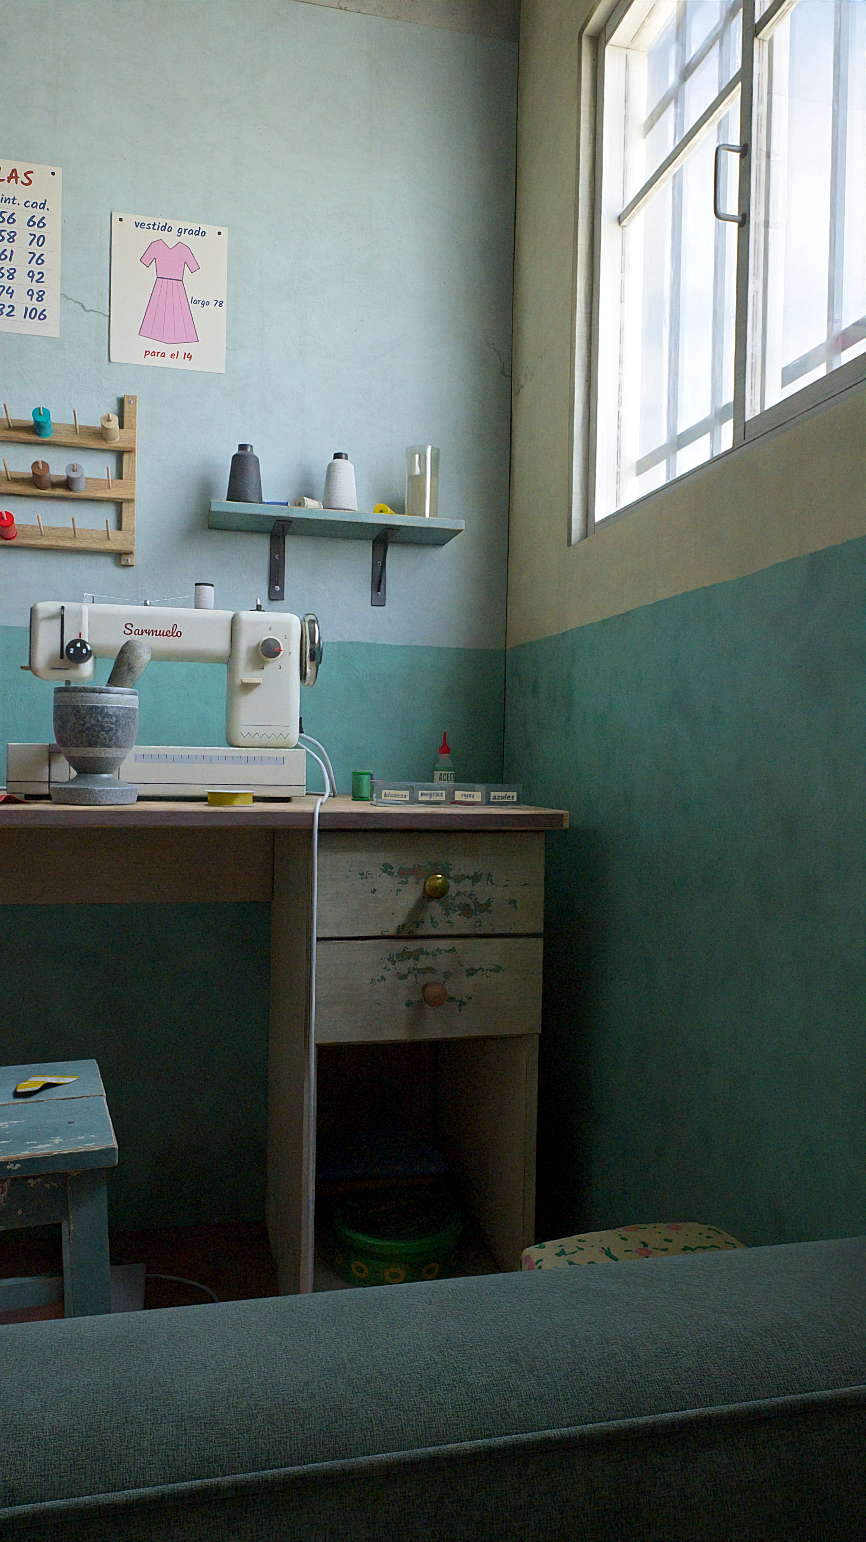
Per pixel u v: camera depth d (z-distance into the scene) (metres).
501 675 1.938
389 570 1.882
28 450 1.735
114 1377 0.394
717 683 1.176
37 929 1.748
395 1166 1.679
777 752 1.058
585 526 1.652
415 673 1.899
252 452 1.747
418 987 1.366
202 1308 0.448
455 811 1.349
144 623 1.449
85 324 1.752
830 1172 0.966
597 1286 0.470
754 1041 1.090
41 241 1.730
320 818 1.306
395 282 1.879
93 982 1.771
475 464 1.918
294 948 1.475
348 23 1.851
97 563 1.764
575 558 1.611
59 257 1.738
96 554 1.763
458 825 1.349
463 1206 1.715
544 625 1.739
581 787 1.567
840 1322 0.447
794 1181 1.022
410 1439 0.381
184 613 1.464
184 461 1.794
